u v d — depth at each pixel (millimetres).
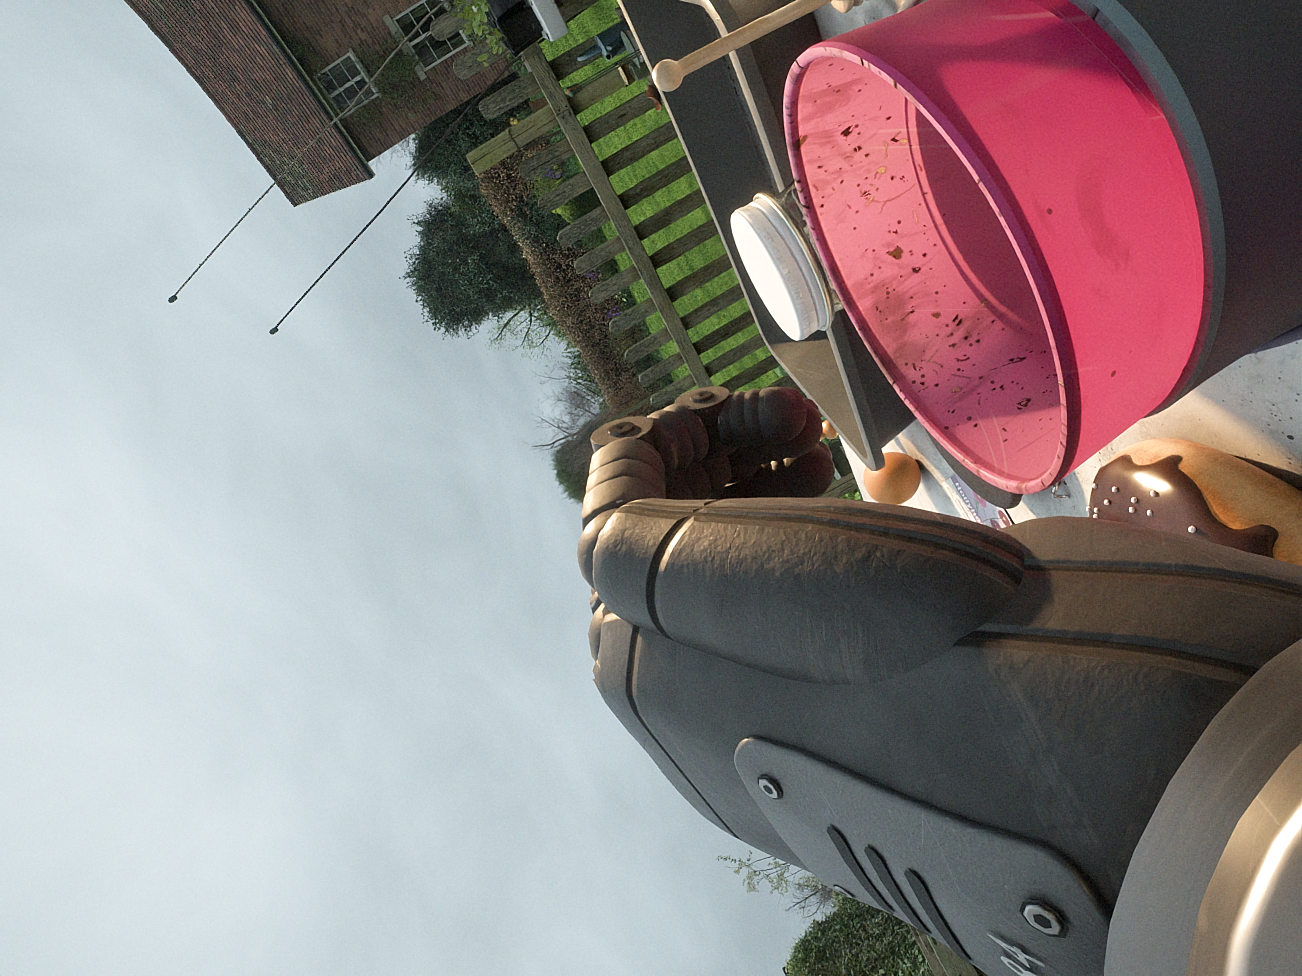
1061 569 63
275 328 2900
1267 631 50
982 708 60
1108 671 53
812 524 76
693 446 129
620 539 91
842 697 72
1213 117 81
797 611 73
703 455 132
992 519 535
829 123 139
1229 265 86
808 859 88
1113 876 52
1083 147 83
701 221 5721
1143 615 55
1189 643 51
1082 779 54
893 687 67
